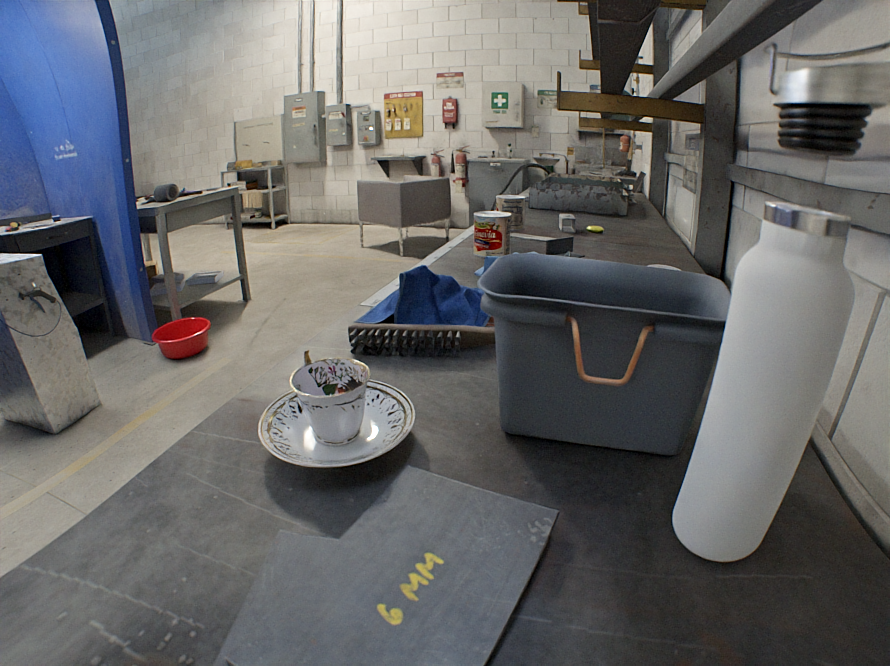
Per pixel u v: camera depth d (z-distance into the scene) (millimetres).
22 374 1589
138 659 197
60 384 1727
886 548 349
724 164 974
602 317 334
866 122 166
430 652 206
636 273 424
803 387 201
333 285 3737
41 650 201
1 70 2274
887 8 426
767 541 272
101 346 2634
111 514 292
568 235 1232
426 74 5213
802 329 192
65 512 1291
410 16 4962
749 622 216
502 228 978
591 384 369
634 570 268
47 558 250
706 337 308
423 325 584
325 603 233
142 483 331
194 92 6201
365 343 569
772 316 202
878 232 405
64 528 1227
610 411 374
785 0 260
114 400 2023
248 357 2527
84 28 1973
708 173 996
